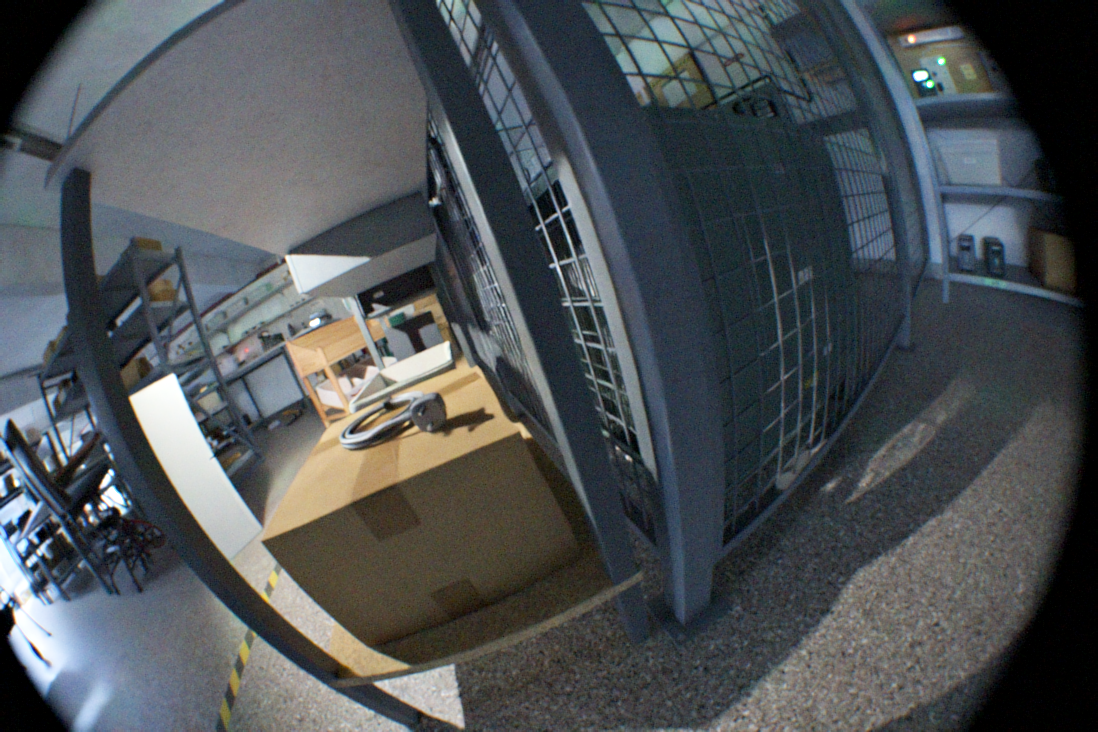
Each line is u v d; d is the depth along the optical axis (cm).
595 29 15.6
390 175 58.7
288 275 331.4
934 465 24.9
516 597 31.7
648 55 174.1
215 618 52.2
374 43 20.2
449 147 18.3
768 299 37.1
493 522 29.3
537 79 16.7
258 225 47.2
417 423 33.3
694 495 26.0
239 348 342.6
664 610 37.6
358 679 23.8
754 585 34.0
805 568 31.0
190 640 41.3
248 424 344.2
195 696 23.4
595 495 25.0
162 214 23.1
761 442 31.1
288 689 33.4
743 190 32.4
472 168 17.3
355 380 224.0
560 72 15.1
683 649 30.7
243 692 29.9
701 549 28.8
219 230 38.7
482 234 20.6
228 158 24.6
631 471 72.7
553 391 21.9
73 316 8.8
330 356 195.7
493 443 28.1
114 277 102.1
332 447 41.7
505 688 33.6
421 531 27.2
